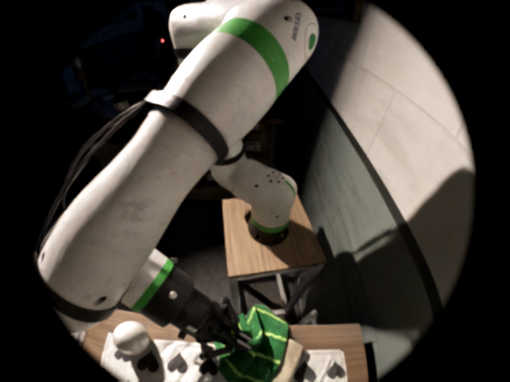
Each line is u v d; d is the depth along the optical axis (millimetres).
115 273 178
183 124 194
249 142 1554
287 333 435
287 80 258
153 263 312
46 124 1223
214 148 213
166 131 192
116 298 193
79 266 158
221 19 259
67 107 1407
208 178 1887
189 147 200
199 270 1485
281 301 1337
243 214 785
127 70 5120
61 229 164
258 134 1501
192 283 343
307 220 769
